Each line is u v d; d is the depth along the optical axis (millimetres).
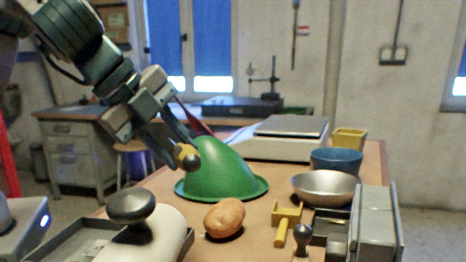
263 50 3151
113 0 3276
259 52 3167
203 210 921
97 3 3331
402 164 3157
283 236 753
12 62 792
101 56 514
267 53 3150
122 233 340
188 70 3465
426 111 2949
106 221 823
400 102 2982
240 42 3184
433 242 2729
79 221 830
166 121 591
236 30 3198
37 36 494
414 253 2603
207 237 798
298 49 3064
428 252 2609
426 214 3142
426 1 2680
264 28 3083
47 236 2985
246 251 742
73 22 482
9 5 648
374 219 462
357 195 531
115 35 3394
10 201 1170
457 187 3093
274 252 735
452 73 2846
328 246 464
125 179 4115
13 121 4291
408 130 3042
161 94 559
